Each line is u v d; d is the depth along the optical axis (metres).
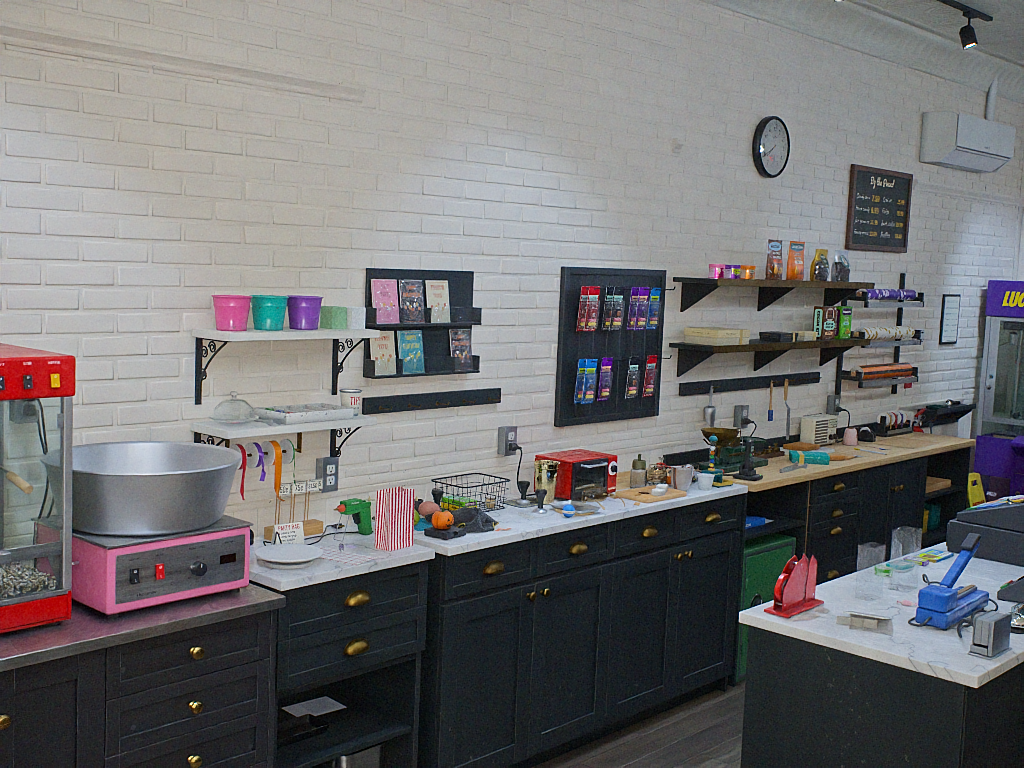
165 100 3.512
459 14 4.325
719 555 5.094
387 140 4.137
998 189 8.070
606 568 4.505
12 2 3.166
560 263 4.869
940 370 7.691
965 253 7.781
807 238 6.294
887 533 6.268
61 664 2.850
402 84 4.166
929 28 6.605
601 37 4.913
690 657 5.006
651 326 5.273
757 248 5.949
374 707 4.009
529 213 4.702
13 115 3.192
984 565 3.911
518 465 4.648
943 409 7.473
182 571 3.129
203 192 3.629
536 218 4.735
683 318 5.544
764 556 5.451
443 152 4.333
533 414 4.841
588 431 5.113
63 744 2.884
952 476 7.029
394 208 4.190
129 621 2.998
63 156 3.301
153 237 3.521
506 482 4.760
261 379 3.850
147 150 3.483
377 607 3.679
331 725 3.866
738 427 5.921
